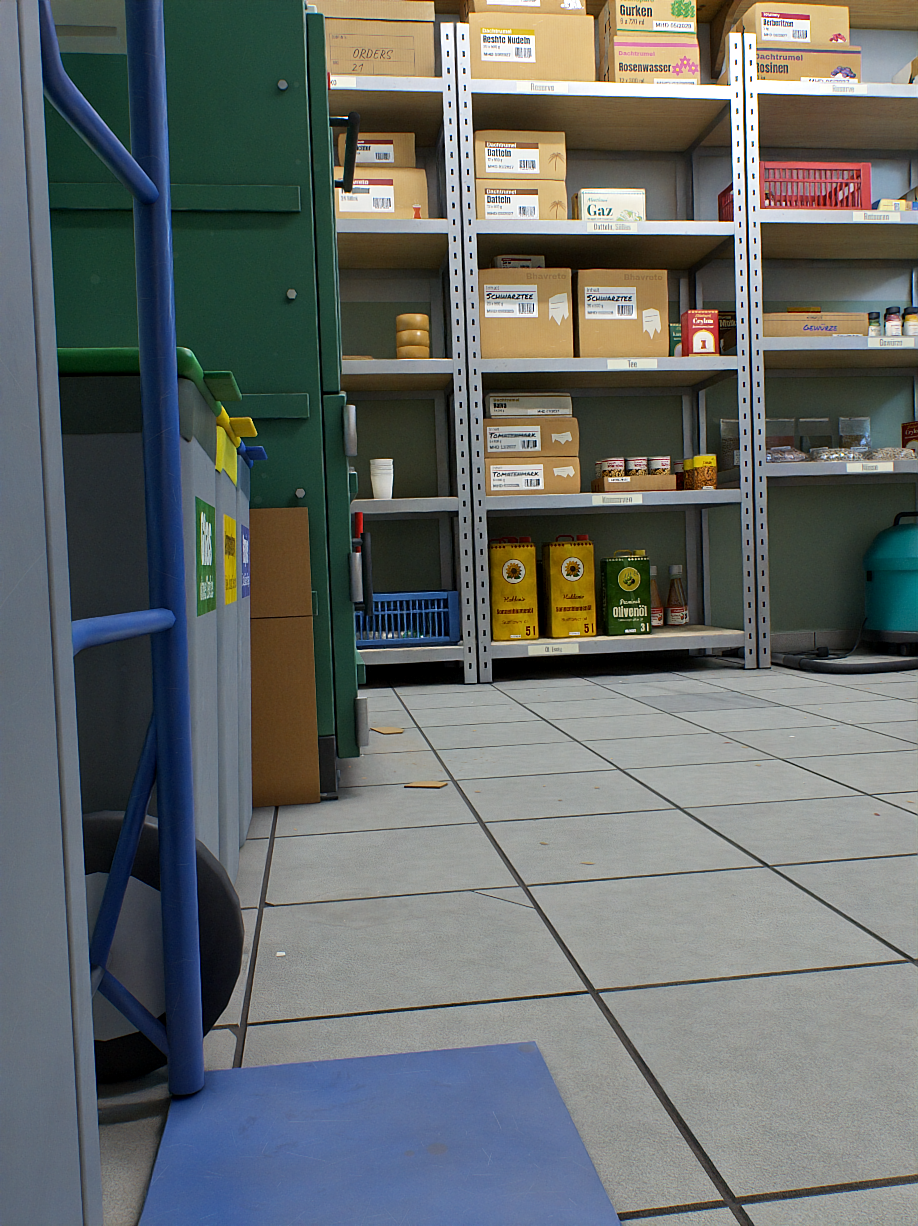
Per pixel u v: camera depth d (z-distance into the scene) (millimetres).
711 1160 637
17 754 225
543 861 1283
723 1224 576
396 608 3467
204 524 914
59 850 258
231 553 1212
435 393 3609
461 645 3202
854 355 3568
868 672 3071
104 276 1615
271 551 1640
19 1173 214
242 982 940
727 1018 831
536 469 3268
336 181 2140
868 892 1123
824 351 3476
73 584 800
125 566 805
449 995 895
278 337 1655
